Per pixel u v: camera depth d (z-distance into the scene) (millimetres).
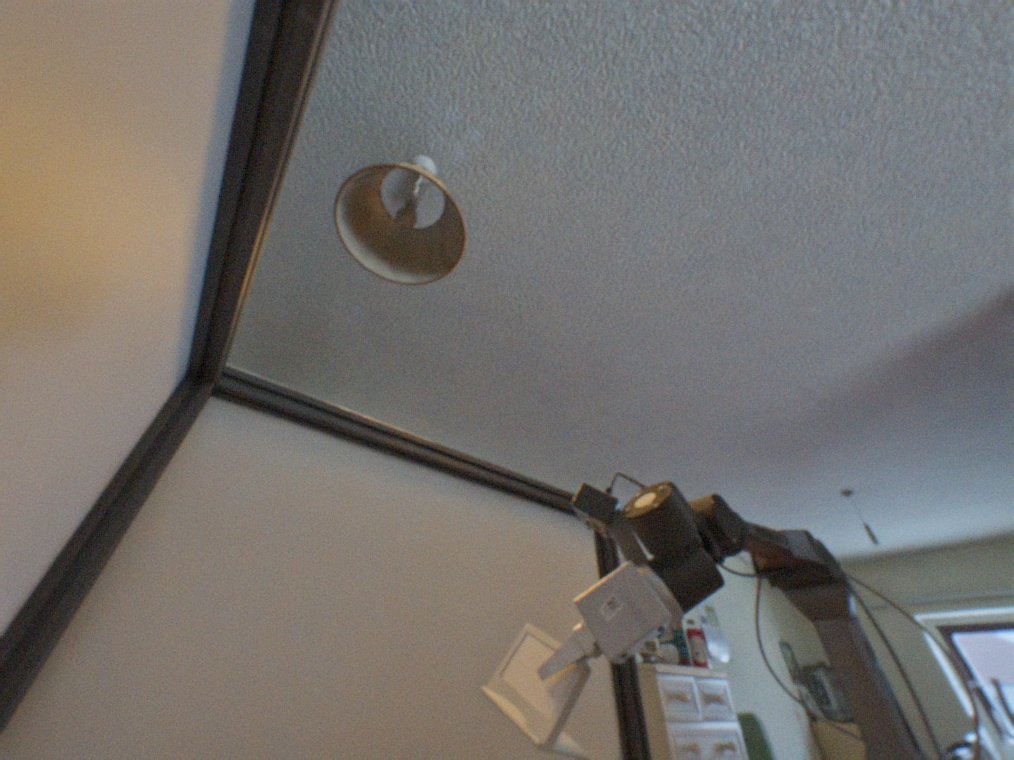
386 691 578
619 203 1305
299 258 1514
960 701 3509
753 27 955
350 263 1524
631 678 820
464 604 716
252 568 556
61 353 247
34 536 343
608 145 1169
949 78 1019
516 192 1287
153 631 468
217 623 506
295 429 691
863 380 1967
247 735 472
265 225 425
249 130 330
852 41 969
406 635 632
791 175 1218
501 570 799
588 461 2738
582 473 2888
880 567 4248
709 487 3004
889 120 1096
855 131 1120
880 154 1164
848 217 1316
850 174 1210
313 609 575
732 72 1024
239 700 483
